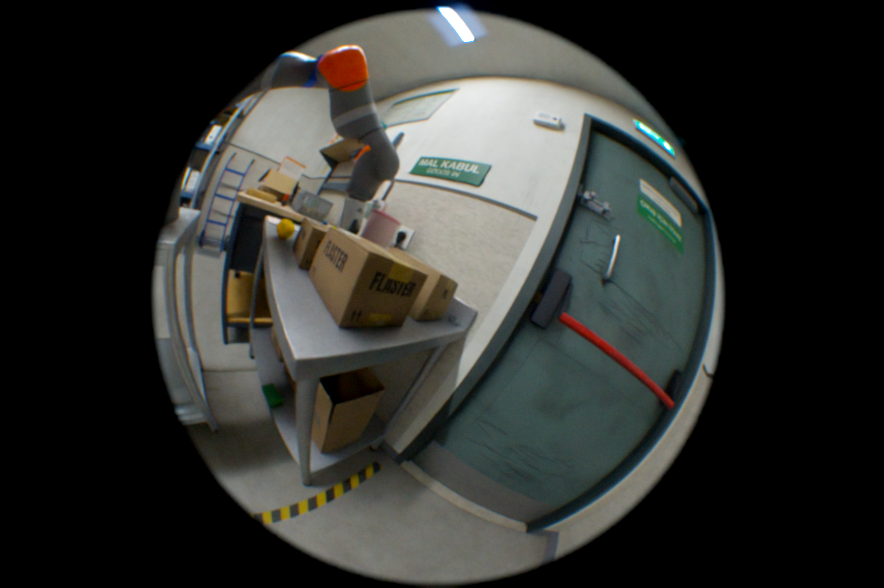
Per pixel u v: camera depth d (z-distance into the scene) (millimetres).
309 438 208
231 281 690
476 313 554
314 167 1599
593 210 446
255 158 833
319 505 222
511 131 539
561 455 396
